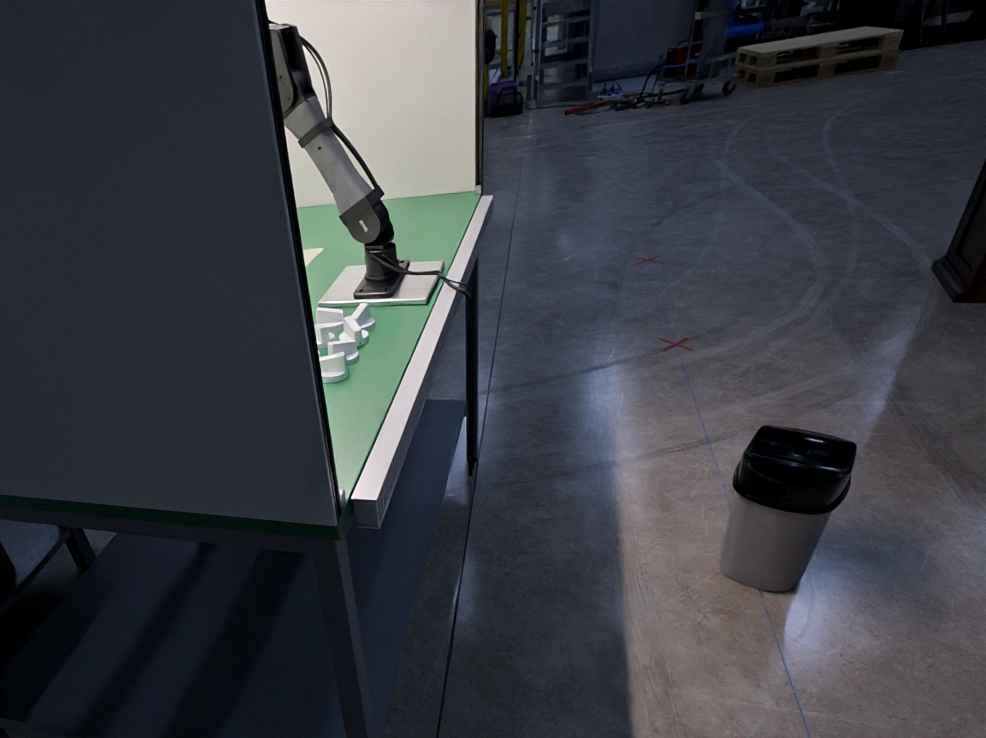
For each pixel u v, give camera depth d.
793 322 2.666
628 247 3.675
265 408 0.634
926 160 4.040
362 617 1.442
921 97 5.348
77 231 0.586
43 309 0.653
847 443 1.472
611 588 1.687
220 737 1.251
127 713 1.334
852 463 1.444
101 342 0.653
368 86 1.709
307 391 0.606
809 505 1.421
